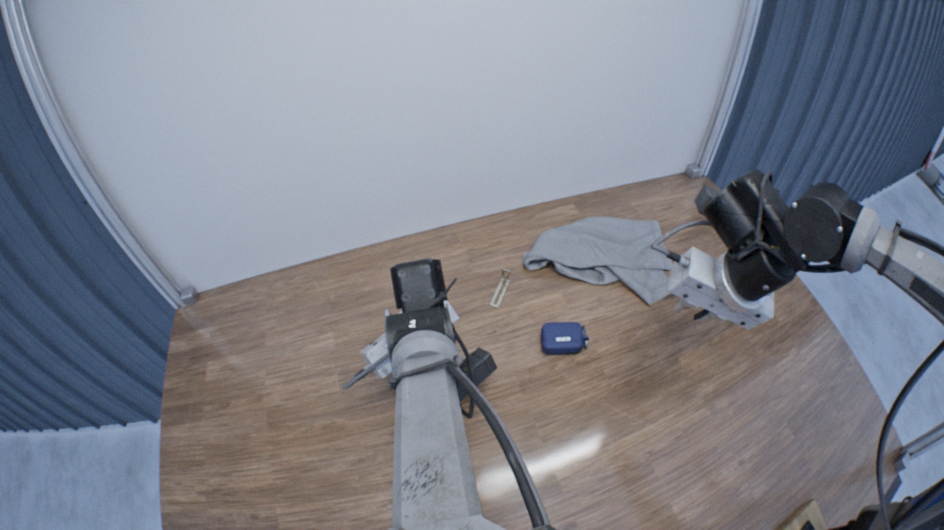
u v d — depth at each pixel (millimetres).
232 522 360
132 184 424
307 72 433
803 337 514
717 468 398
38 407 765
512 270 649
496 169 665
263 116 453
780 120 931
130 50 294
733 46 579
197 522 349
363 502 401
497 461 439
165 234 513
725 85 646
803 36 673
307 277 652
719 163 986
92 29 239
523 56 515
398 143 565
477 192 691
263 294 627
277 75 419
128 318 710
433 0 416
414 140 570
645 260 636
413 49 461
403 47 454
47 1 161
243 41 366
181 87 369
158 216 484
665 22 519
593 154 707
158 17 287
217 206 523
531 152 660
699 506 367
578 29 501
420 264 373
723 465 399
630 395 488
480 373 462
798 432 404
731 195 289
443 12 433
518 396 499
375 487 416
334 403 494
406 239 707
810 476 351
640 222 699
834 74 827
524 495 142
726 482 382
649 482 402
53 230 455
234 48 368
